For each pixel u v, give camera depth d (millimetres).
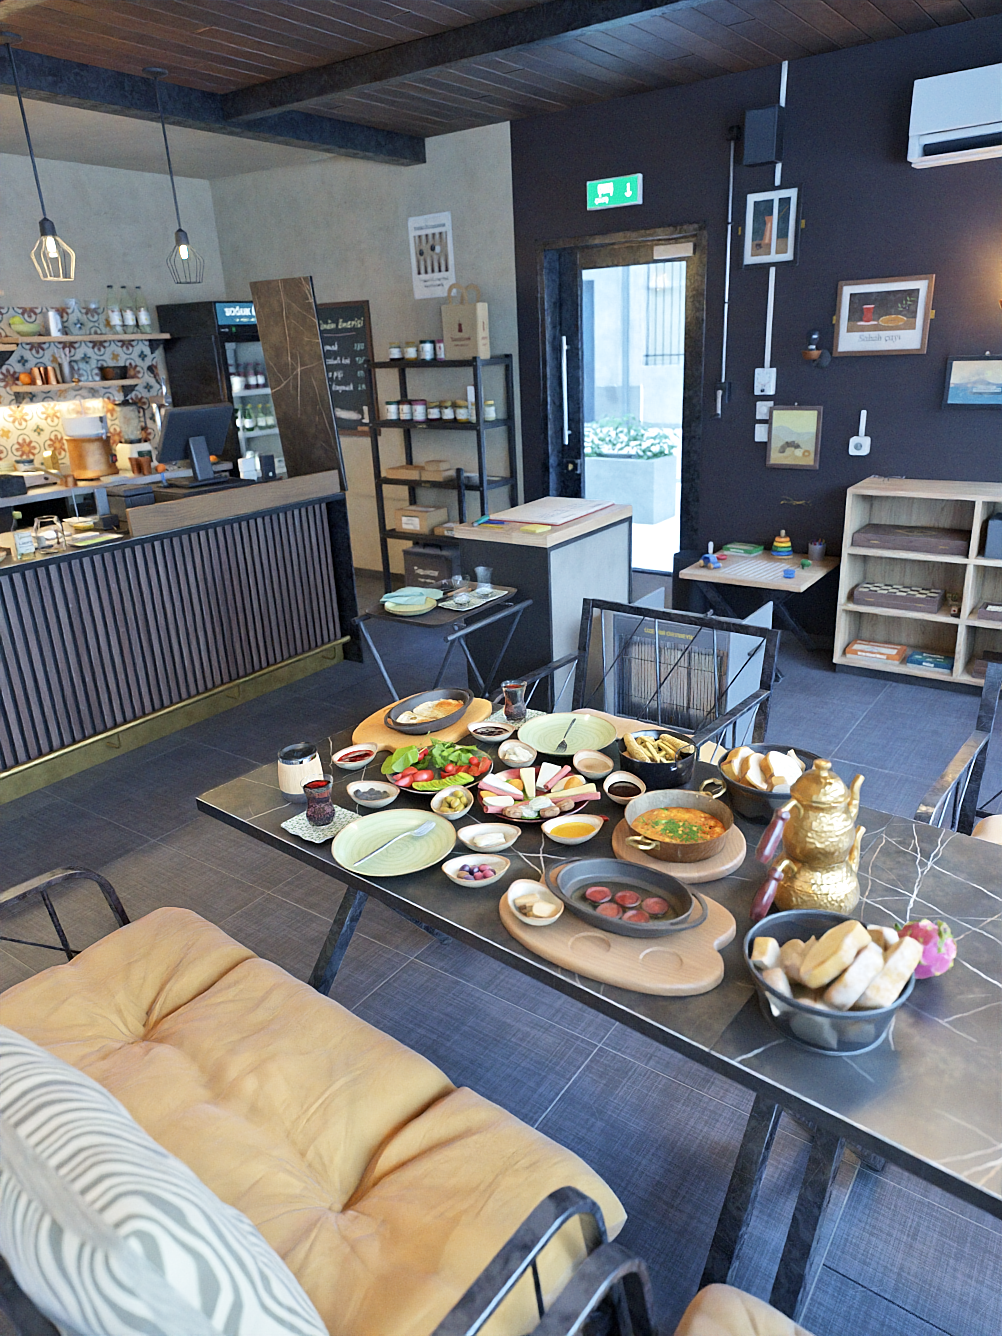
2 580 3377
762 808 1682
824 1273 1668
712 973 1303
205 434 4207
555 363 5289
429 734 2124
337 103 4398
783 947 1309
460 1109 1425
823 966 1165
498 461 5617
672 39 3662
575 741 2082
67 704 3663
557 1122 1998
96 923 2767
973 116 3574
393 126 4912
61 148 5183
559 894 1441
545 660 3164
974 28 3663
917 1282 1649
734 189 4350
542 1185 1297
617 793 1817
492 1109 1434
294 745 1902
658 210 4587
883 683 4278
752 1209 1583
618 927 1377
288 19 3244
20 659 3478
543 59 3836
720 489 4834
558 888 1456
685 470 5083
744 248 4386
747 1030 1224
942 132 3662
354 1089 1475
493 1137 1367
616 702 3167
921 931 1272
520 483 5570
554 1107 2036
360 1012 2347
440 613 2933
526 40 3250
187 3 3056
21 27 3239
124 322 5878
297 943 2626
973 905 1461
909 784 3353
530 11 3212
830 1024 1184
